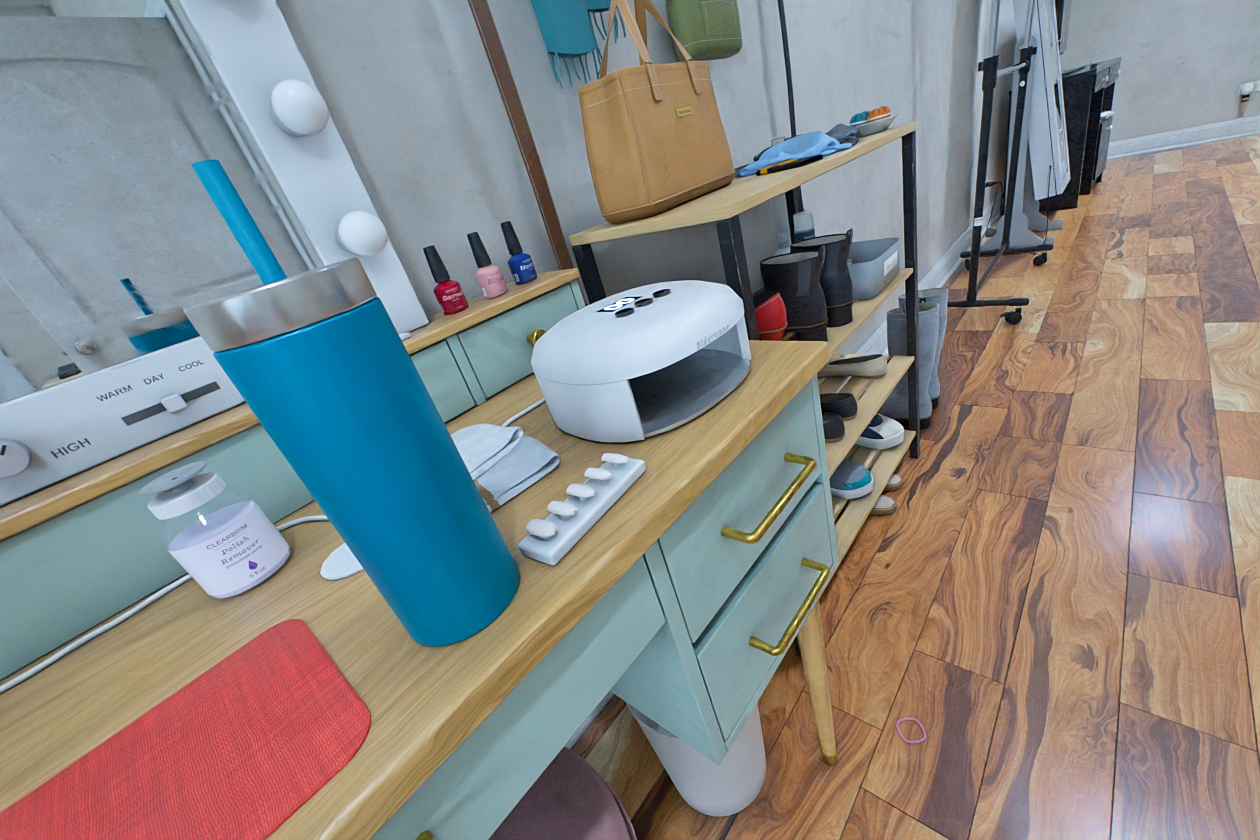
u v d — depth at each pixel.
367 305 0.231
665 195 0.751
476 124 0.736
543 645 0.290
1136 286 2.115
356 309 0.225
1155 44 3.842
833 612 1.123
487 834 0.292
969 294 2.151
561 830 0.464
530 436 0.515
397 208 0.671
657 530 0.355
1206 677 0.832
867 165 1.820
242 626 0.358
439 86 0.691
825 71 1.499
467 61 0.715
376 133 0.642
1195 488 1.161
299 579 0.392
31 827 0.253
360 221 0.505
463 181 0.733
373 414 0.232
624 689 0.560
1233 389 1.416
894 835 0.759
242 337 0.204
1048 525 1.177
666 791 0.894
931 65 2.203
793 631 0.505
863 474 1.268
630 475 0.382
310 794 0.229
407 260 0.689
